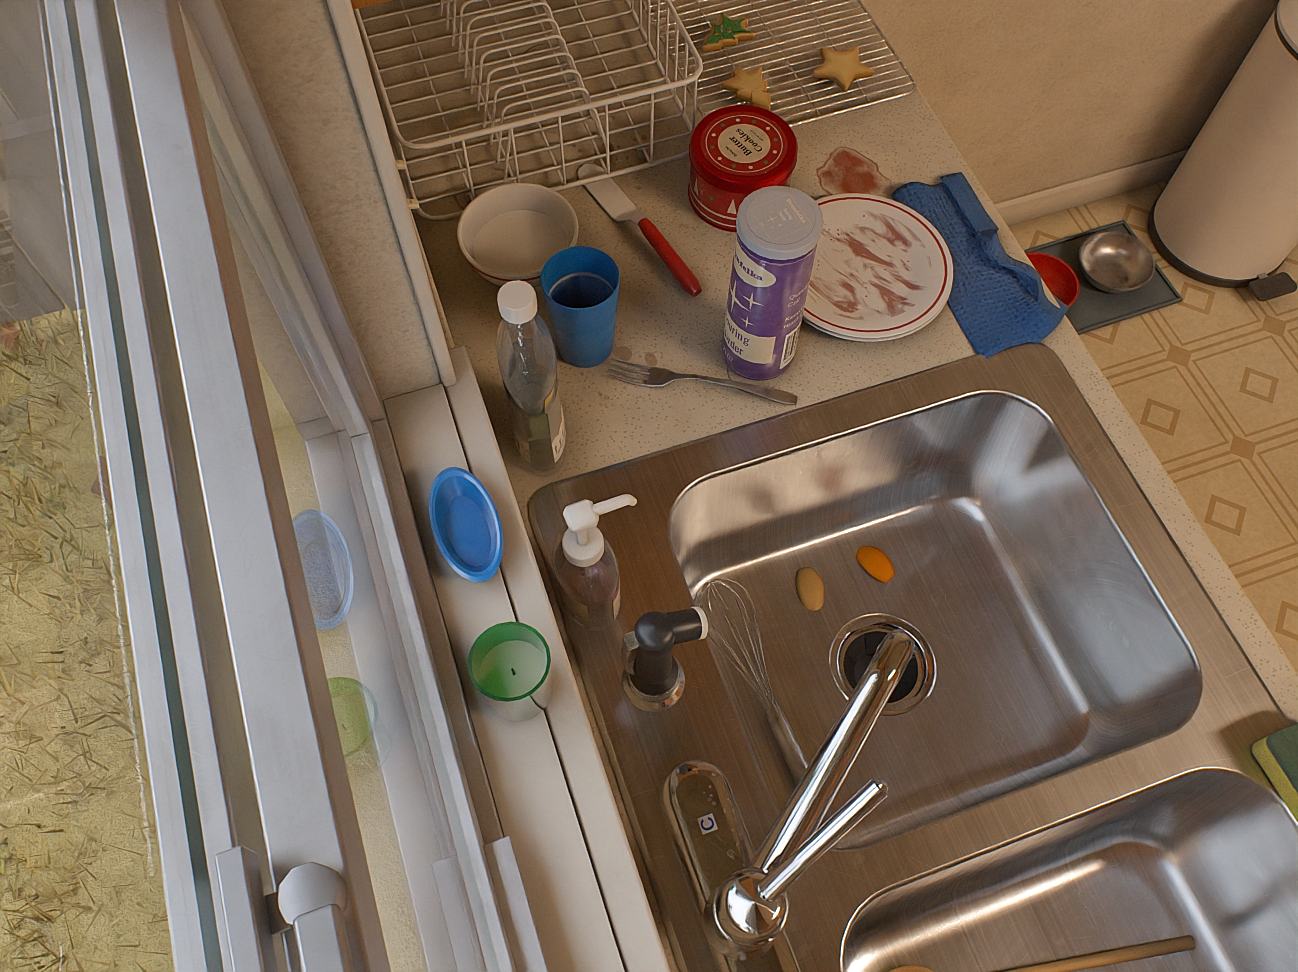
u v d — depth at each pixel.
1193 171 2.155
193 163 0.393
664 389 1.069
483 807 0.710
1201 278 2.267
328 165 0.651
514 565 0.812
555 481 1.021
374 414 0.840
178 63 0.418
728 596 1.168
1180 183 2.207
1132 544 0.989
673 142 1.222
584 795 0.734
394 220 0.704
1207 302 2.254
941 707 1.115
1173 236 2.258
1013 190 2.252
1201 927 1.011
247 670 0.305
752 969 0.812
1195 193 2.160
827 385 1.072
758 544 1.178
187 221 0.380
